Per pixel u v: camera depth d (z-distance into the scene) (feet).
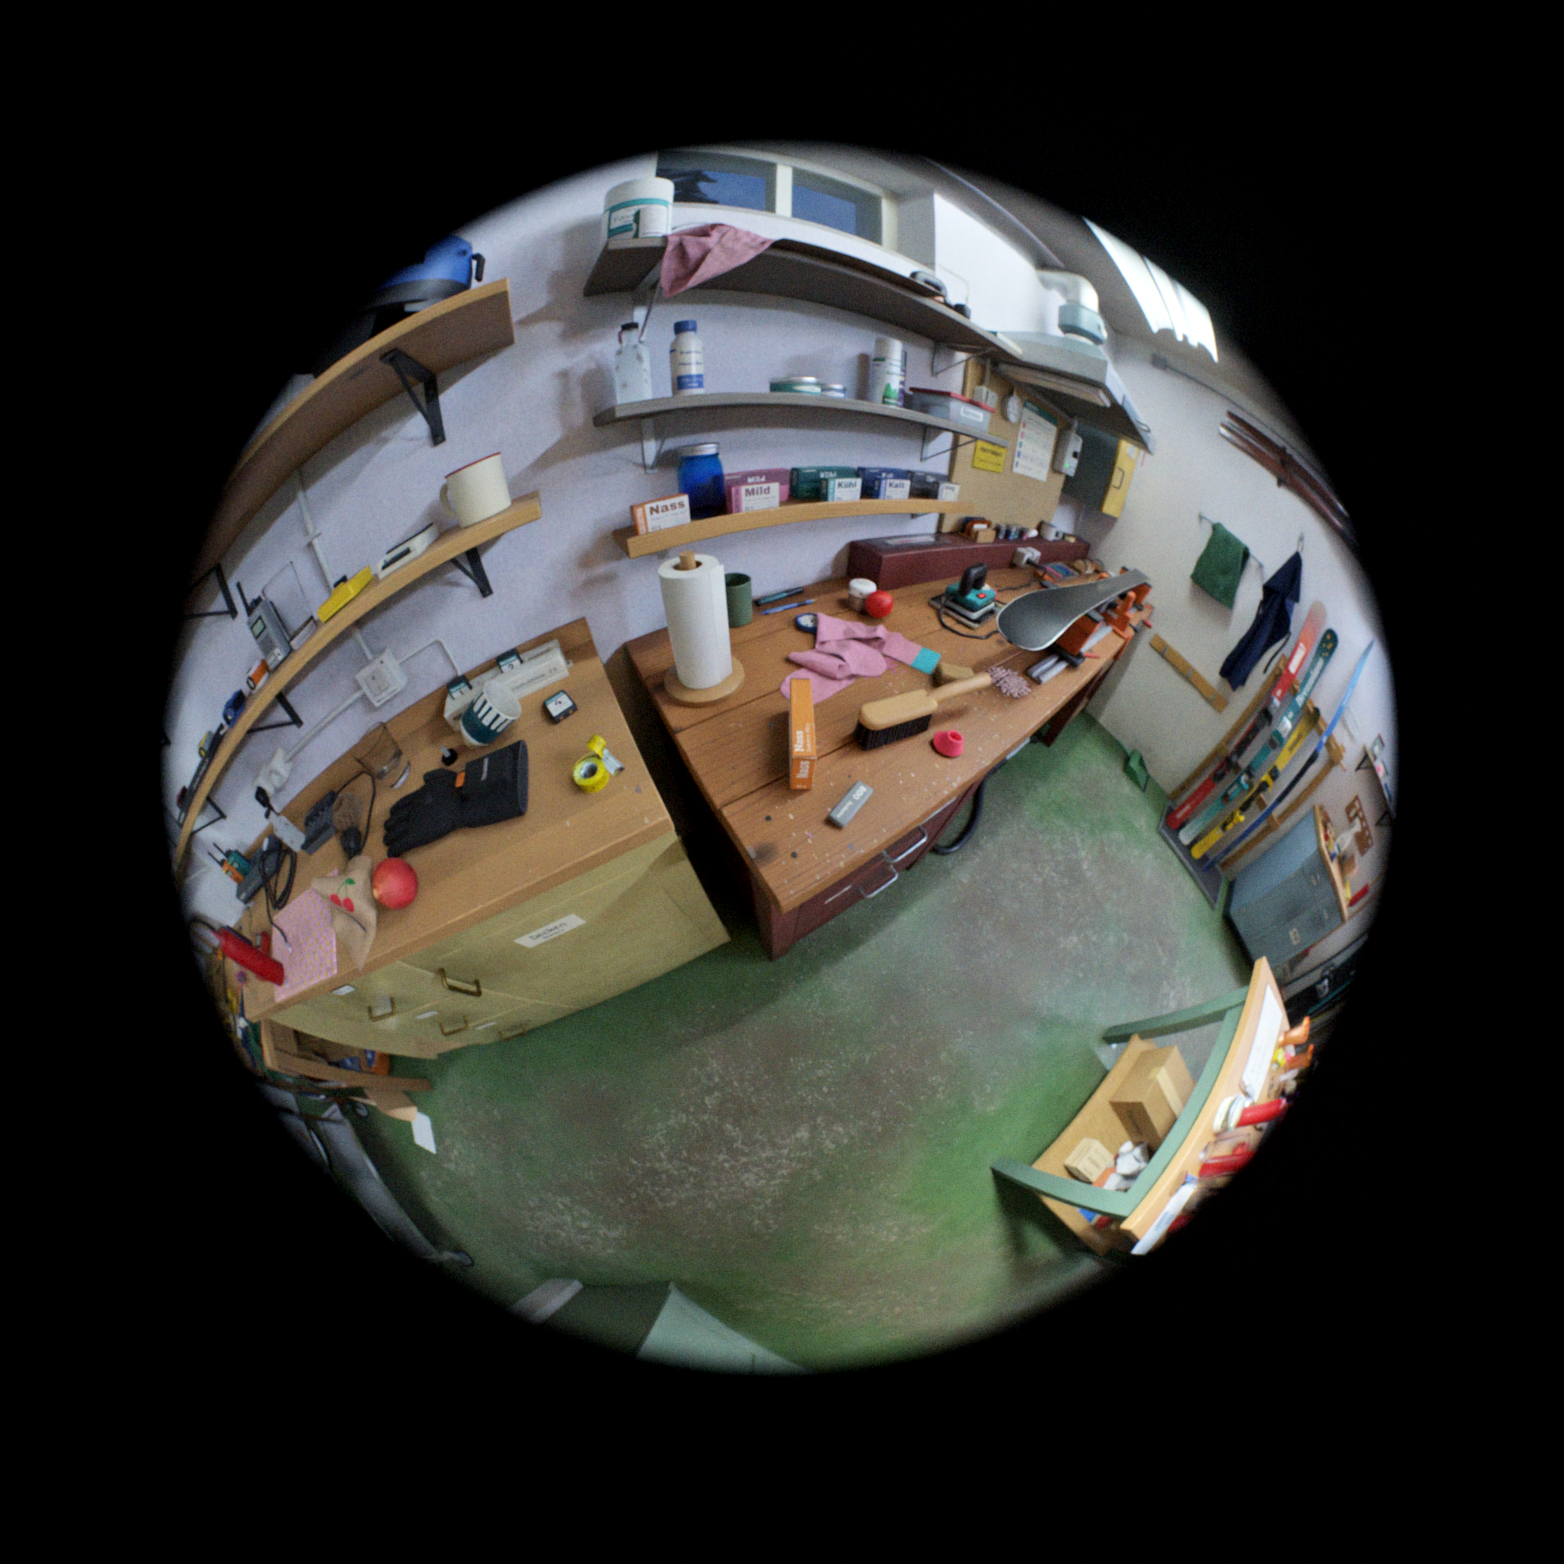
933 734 1.880
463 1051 2.457
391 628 1.282
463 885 1.152
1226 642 2.869
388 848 1.192
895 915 3.960
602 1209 1.536
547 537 1.614
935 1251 1.135
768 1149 2.314
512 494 1.314
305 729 1.049
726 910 4.002
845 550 2.859
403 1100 1.522
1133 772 5.049
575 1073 2.655
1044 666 2.292
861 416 1.946
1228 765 3.056
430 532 0.990
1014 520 3.572
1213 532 2.154
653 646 2.340
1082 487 3.320
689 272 0.520
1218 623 2.902
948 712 1.988
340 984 0.718
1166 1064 1.394
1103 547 4.417
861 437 2.091
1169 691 4.335
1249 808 2.994
